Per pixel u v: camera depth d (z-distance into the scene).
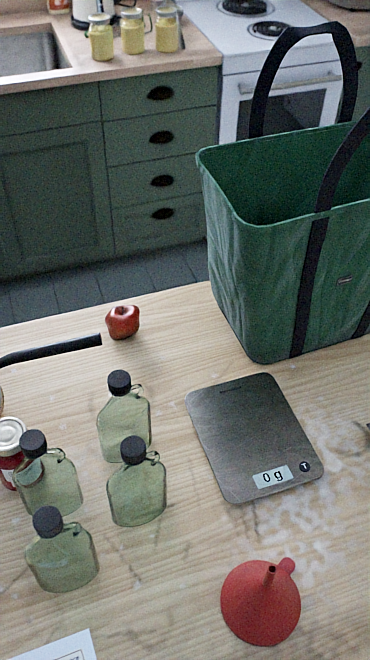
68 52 1.953
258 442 0.920
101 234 2.367
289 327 0.983
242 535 0.834
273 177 0.996
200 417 0.951
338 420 0.972
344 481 0.895
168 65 1.917
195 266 2.580
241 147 0.927
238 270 0.871
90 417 0.969
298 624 0.753
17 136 1.947
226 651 0.730
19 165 2.035
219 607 0.767
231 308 1.025
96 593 0.776
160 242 2.506
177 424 0.962
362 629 0.750
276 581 0.725
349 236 0.866
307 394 1.008
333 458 0.922
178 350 1.072
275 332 0.979
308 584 0.788
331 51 2.101
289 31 0.837
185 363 1.051
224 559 0.810
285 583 0.747
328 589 0.784
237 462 0.895
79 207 2.246
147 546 0.821
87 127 2.008
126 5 2.256
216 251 0.969
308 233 0.825
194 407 0.964
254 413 0.958
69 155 2.071
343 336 1.067
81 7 2.037
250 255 0.821
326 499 0.874
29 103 1.879
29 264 2.356
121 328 1.048
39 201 2.167
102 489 0.880
